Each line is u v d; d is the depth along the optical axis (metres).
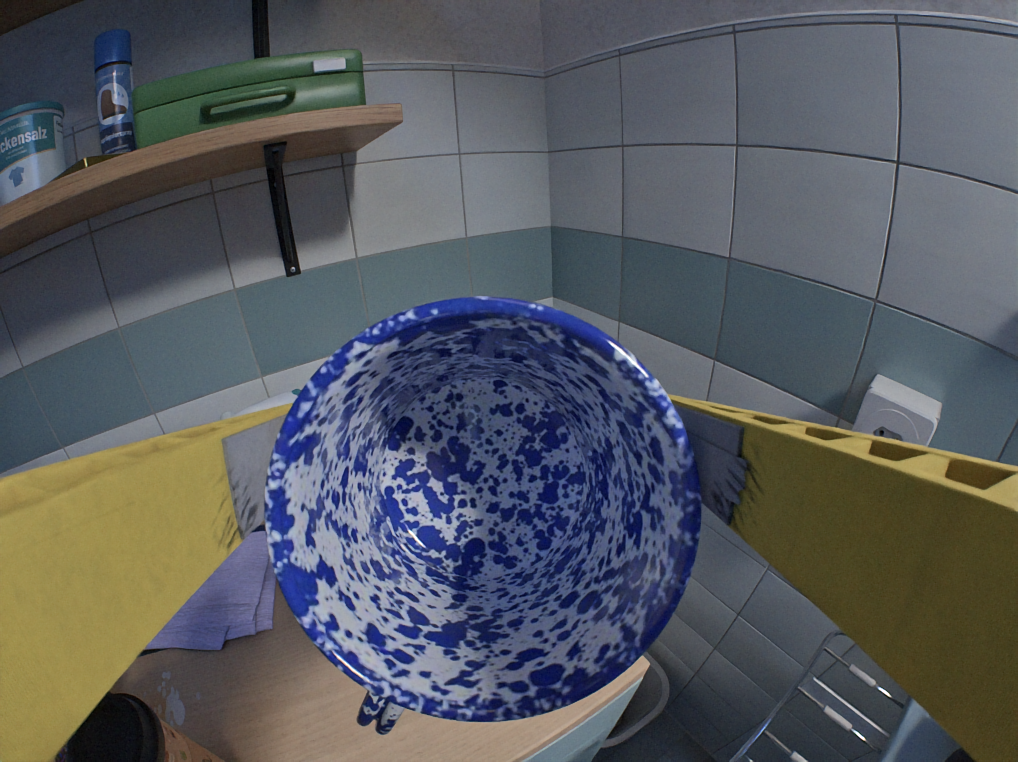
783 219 0.387
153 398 0.496
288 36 0.405
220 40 0.356
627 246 0.623
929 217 0.239
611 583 0.094
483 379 0.157
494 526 0.153
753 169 0.396
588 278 0.731
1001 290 0.192
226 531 0.056
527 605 0.114
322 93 0.332
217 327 0.523
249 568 0.395
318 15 0.410
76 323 0.387
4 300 0.298
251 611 0.349
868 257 0.313
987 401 0.224
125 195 0.311
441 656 0.083
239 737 0.235
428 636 0.091
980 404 0.232
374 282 0.637
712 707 0.714
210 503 0.053
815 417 0.422
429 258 0.672
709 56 0.372
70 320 0.379
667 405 0.075
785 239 0.394
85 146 0.308
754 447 0.060
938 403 0.273
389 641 0.080
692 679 0.764
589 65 0.536
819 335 0.393
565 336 0.079
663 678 0.800
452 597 0.122
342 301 0.620
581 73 0.557
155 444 0.050
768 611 0.542
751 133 0.377
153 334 0.467
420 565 0.137
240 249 0.501
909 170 0.240
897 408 0.287
